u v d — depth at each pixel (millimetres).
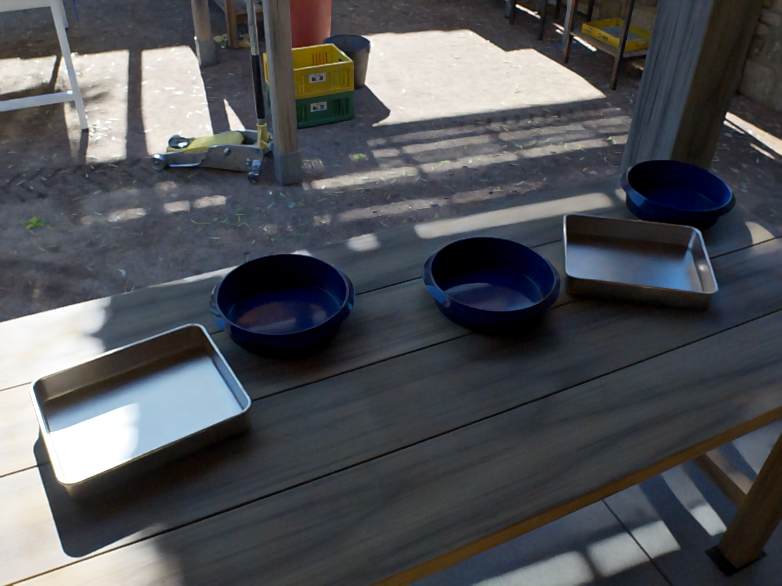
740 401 1163
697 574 1774
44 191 3199
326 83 3673
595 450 1077
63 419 1098
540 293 1373
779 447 1559
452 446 1078
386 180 3341
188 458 1048
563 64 4624
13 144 3566
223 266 2775
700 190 1692
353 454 1062
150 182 3283
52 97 3520
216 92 4128
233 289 1321
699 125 1895
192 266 2771
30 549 921
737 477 1749
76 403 1125
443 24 5224
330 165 3447
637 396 1169
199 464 1040
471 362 1225
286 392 1159
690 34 1750
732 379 1204
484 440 1088
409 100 4091
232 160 3311
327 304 1332
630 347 1264
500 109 4024
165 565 909
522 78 4409
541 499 1005
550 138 3744
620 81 4409
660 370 1219
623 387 1184
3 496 984
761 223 1609
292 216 3073
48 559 910
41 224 2977
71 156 3472
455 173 3412
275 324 1283
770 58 4042
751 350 1264
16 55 4575
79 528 948
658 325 1314
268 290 1362
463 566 1784
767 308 1362
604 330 1300
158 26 5073
